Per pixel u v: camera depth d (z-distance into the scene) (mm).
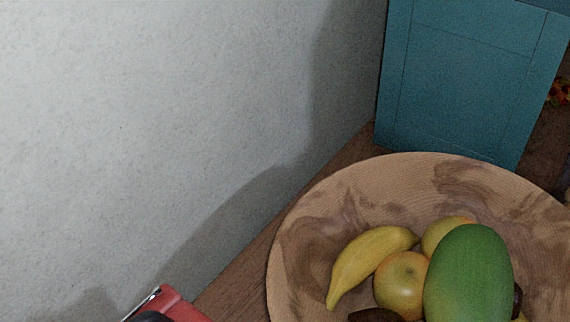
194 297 524
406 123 592
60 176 299
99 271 371
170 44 331
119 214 364
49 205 300
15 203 276
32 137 268
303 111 548
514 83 473
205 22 350
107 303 397
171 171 396
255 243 531
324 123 610
